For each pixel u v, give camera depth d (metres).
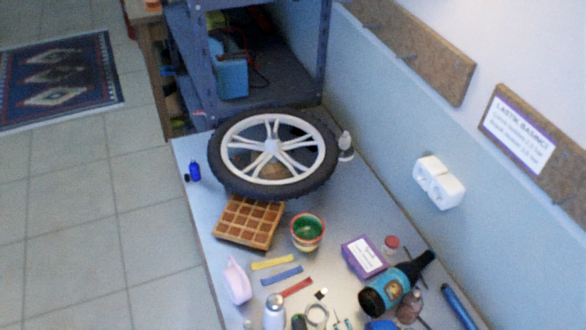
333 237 1.150
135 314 1.890
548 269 0.782
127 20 3.507
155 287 1.990
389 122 1.194
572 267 0.728
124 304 1.922
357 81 1.312
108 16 3.981
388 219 1.203
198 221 1.173
